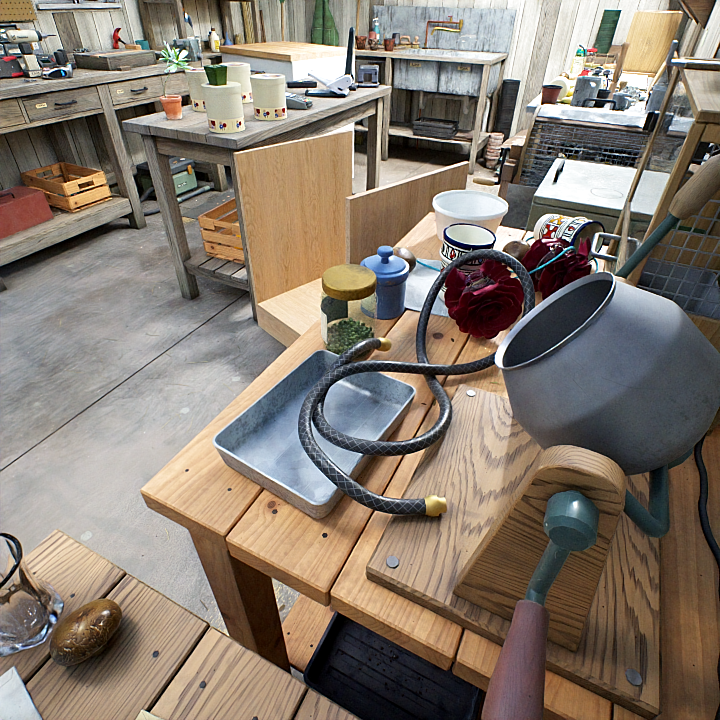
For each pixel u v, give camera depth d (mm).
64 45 2925
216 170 3577
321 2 4395
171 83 2984
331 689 867
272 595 710
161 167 1994
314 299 2001
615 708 348
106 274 2601
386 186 1349
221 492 489
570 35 3762
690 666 369
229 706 402
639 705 334
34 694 407
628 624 374
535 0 3740
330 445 537
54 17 2831
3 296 2402
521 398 342
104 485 1503
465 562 412
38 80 2379
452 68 3773
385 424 564
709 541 448
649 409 290
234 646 439
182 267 2279
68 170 2980
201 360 2014
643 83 2663
